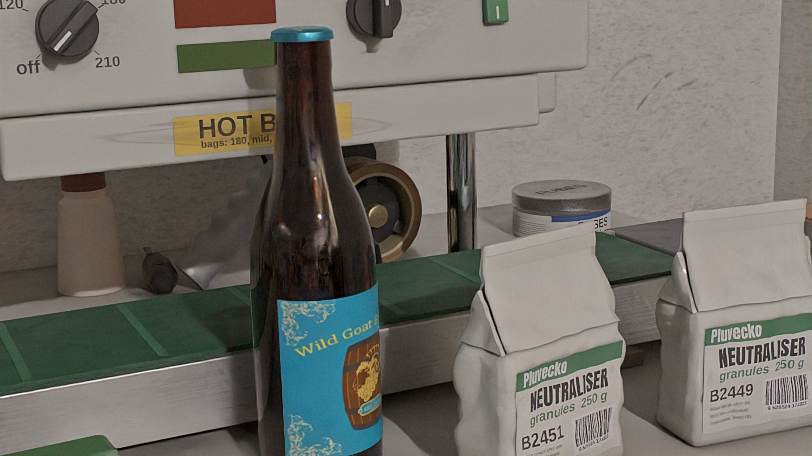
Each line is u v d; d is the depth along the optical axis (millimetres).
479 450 671
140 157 685
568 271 683
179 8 677
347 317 660
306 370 661
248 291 860
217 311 815
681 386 723
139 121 681
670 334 732
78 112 670
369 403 682
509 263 656
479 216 1337
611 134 1450
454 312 808
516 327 651
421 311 802
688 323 711
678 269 715
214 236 1068
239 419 746
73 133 666
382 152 1323
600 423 691
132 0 666
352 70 731
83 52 648
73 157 669
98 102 669
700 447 723
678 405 731
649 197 1494
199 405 733
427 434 754
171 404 725
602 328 686
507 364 640
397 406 800
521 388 646
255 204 1078
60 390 694
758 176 1564
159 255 1102
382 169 1125
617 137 1455
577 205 1195
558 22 787
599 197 1205
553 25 786
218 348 741
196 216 1245
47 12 635
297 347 659
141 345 750
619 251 939
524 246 661
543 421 664
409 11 739
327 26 718
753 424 729
